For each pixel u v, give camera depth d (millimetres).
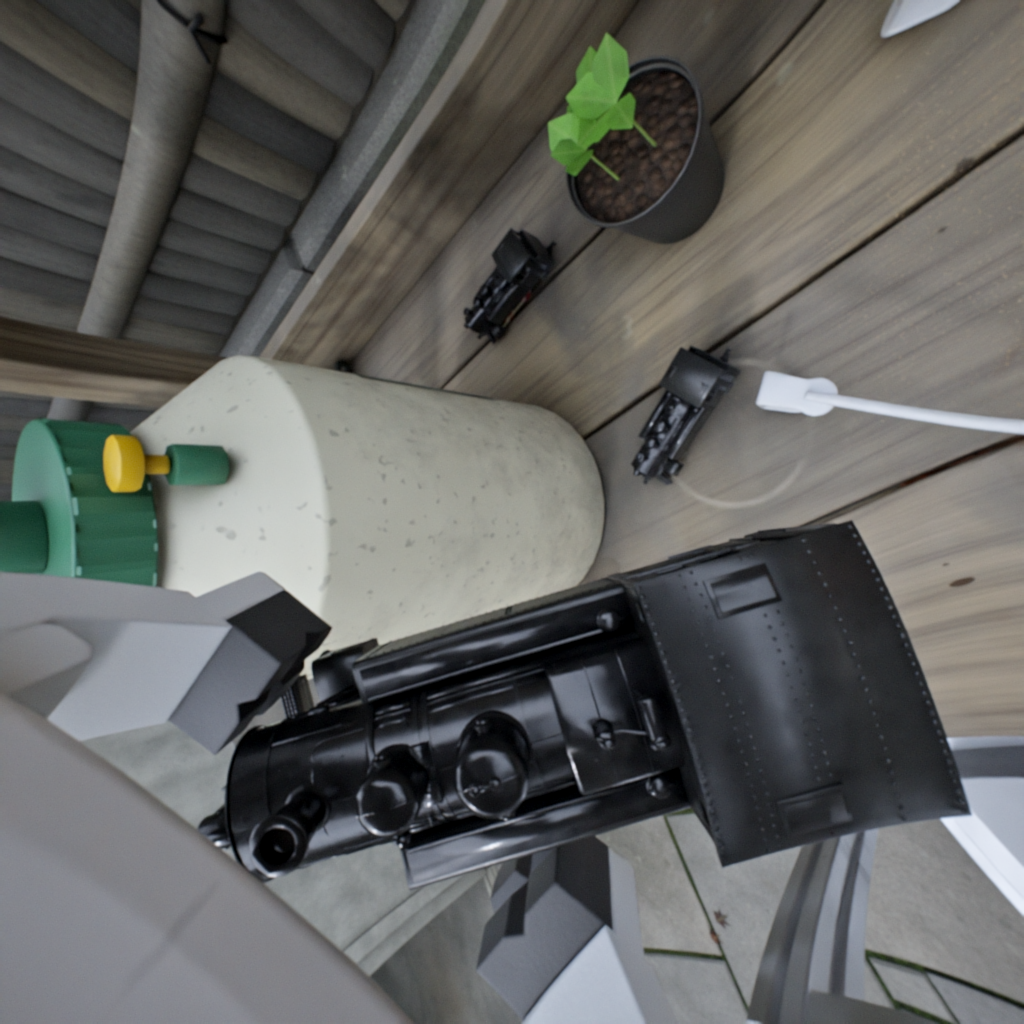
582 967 70
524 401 486
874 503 321
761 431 360
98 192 606
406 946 2019
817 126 334
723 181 366
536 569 378
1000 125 292
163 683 70
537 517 363
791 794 59
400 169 446
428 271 560
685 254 388
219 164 616
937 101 304
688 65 383
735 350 369
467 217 518
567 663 70
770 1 353
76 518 210
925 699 58
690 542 393
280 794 69
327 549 244
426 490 290
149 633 64
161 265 693
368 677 74
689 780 67
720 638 60
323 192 675
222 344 866
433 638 75
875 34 321
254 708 78
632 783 72
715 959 1278
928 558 306
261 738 75
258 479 242
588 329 441
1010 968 992
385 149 618
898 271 310
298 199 689
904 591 313
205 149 593
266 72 553
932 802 60
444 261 545
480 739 62
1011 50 292
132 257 654
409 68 565
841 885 534
